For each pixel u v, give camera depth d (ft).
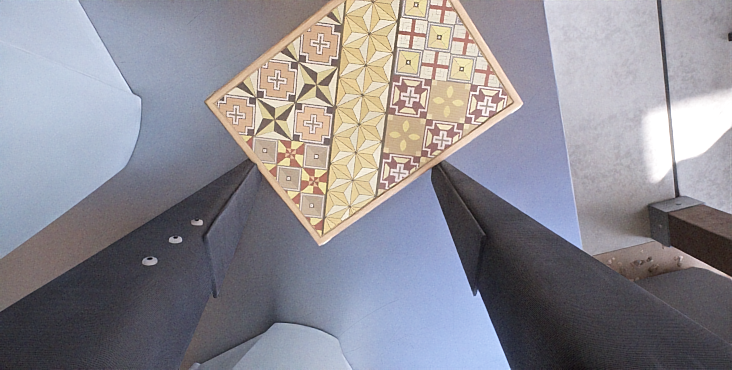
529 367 0.279
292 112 0.540
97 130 0.472
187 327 0.322
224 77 0.586
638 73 3.373
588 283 0.292
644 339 0.238
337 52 0.523
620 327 0.248
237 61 0.581
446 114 0.540
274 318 0.672
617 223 3.667
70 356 0.220
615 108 3.437
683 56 3.343
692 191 3.600
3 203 0.340
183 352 0.316
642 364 0.220
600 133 3.484
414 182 0.621
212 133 0.604
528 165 0.615
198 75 0.585
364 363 0.692
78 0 0.562
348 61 0.525
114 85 0.536
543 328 0.266
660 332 0.244
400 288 0.660
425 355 0.688
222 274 0.401
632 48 3.328
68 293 0.270
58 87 0.394
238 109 0.539
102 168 0.520
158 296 0.283
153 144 0.607
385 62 0.525
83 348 0.226
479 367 0.694
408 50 0.522
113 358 0.230
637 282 3.668
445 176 0.517
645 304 0.270
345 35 0.518
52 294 0.269
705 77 3.380
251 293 0.662
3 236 0.366
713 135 3.489
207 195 0.436
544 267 0.311
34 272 0.654
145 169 0.616
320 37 0.518
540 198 0.626
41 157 0.375
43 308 0.255
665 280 3.583
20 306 0.258
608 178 3.573
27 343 0.227
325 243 0.643
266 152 0.552
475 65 0.526
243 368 0.533
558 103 0.594
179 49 0.577
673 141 3.507
